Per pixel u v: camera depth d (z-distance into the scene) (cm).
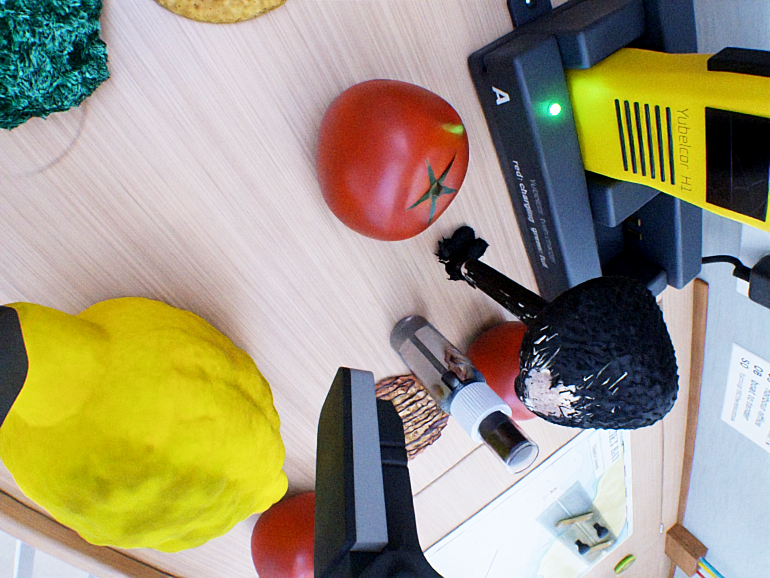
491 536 44.0
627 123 18.1
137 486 11.9
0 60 11.1
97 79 13.1
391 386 27.6
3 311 7.0
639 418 13.7
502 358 26.1
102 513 12.0
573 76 19.3
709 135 14.9
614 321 13.8
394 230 17.2
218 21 15.1
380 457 7.7
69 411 11.7
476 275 20.8
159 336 13.6
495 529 43.7
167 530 13.4
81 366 11.8
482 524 41.8
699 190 17.0
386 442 8.5
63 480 11.3
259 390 16.9
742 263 31.9
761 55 13.0
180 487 12.9
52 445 11.5
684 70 15.2
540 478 42.8
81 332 12.2
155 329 13.8
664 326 14.8
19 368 7.9
